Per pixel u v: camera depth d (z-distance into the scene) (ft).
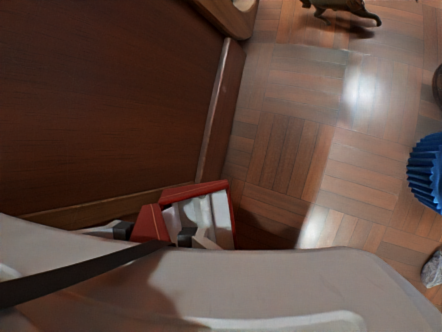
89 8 0.377
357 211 0.869
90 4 0.374
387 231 0.795
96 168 0.552
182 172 0.939
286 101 1.007
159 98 0.700
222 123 1.059
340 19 0.828
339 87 0.876
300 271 0.182
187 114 0.861
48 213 0.425
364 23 0.772
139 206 0.733
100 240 0.225
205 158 1.009
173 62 0.702
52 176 0.432
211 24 0.808
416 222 0.723
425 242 0.694
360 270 0.170
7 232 0.183
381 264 0.174
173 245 0.256
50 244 0.187
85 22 0.386
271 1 0.988
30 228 0.213
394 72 0.738
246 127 1.120
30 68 0.314
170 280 0.165
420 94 0.686
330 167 0.925
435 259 0.624
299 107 0.978
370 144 0.828
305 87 0.955
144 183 0.747
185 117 0.855
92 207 0.552
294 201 1.018
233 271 0.186
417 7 0.613
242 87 1.116
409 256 0.733
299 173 0.999
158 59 0.639
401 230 0.760
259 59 1.056
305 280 0.166
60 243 0.196
